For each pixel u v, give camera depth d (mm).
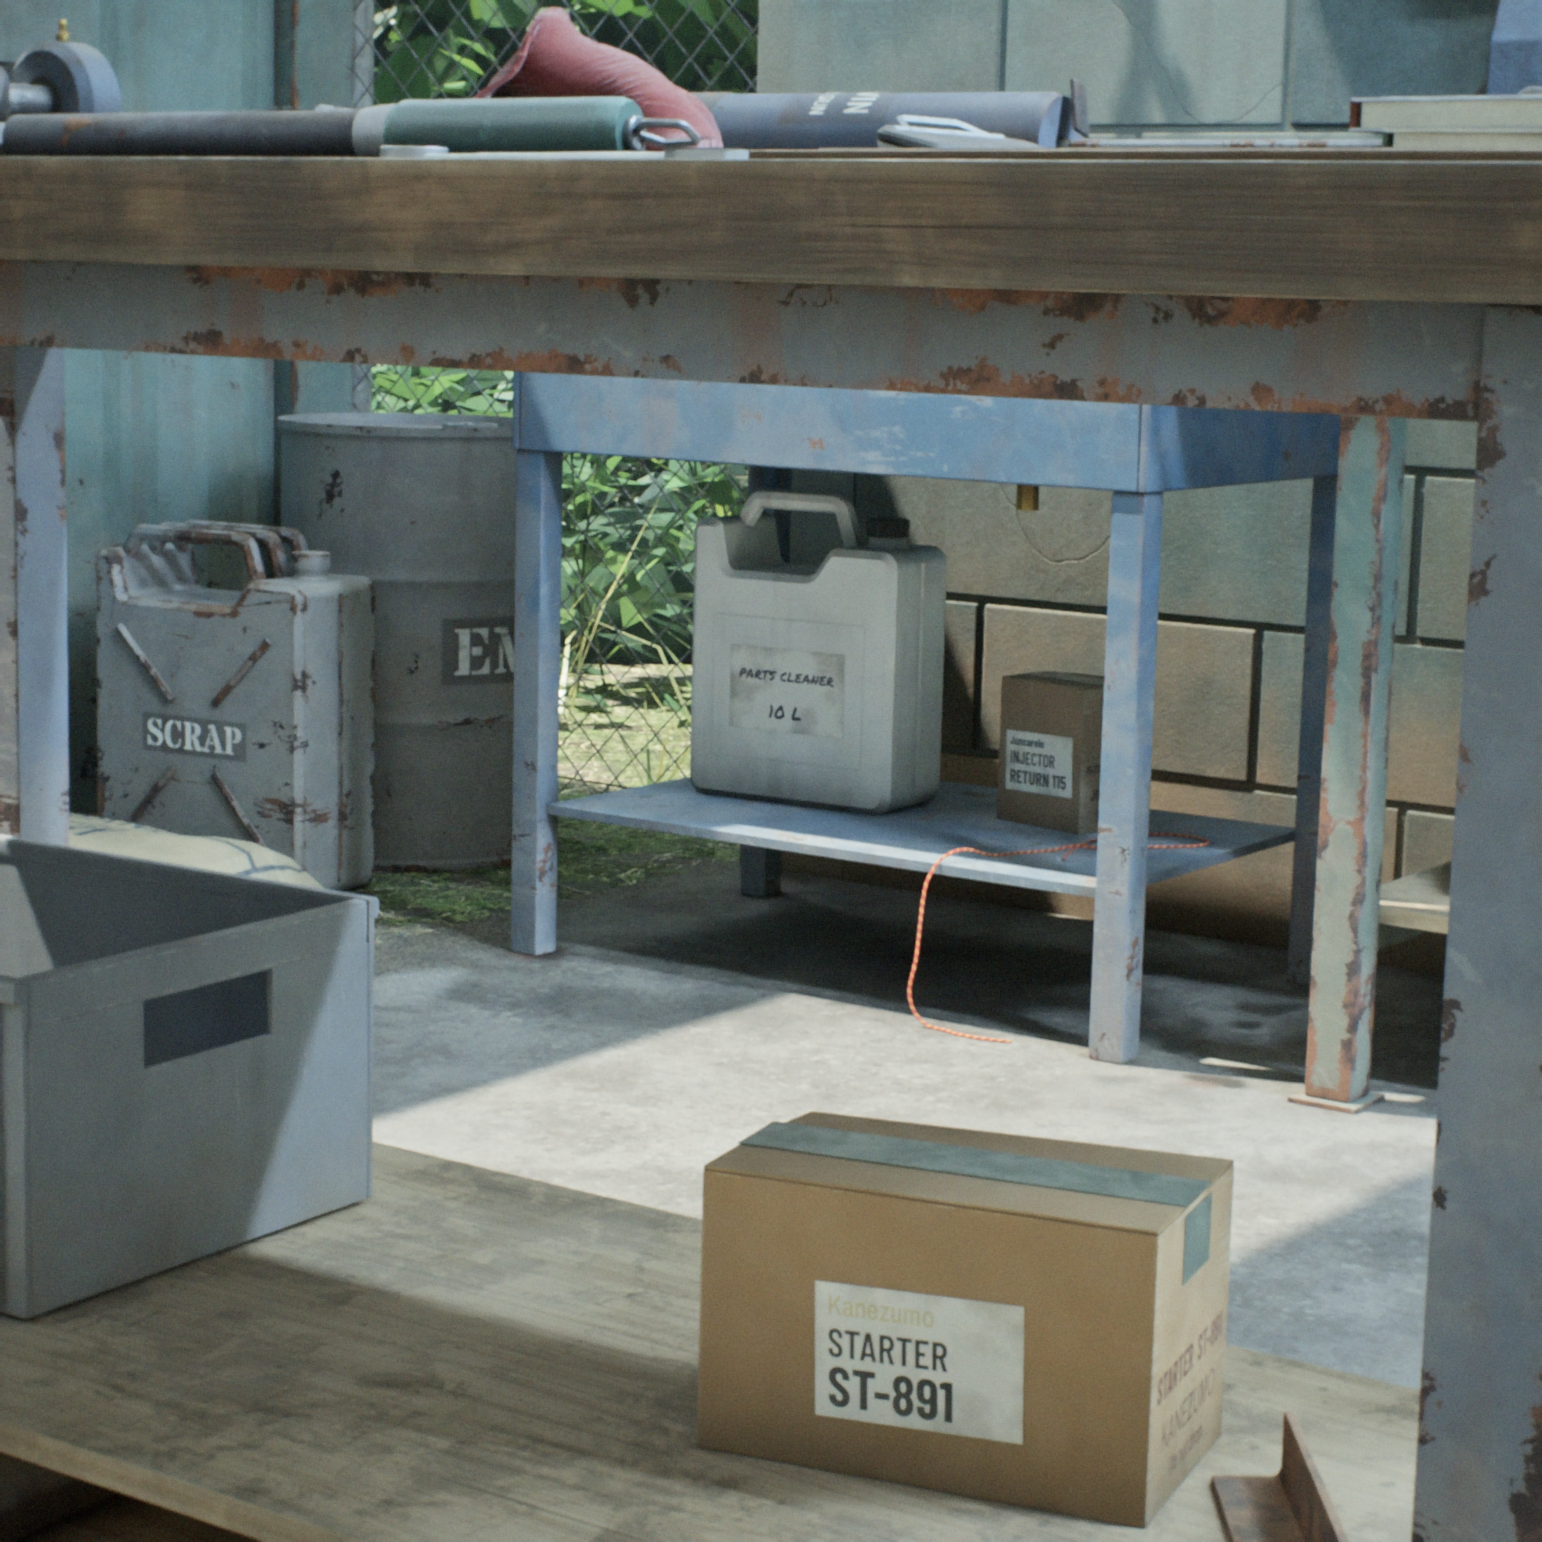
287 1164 1957
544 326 1297
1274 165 1052
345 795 4110
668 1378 1729
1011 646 4105
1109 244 1091
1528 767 1067
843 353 1215
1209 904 3985
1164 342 1136
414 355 1339
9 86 2072
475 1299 1852
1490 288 1014
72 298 1453
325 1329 1794
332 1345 1768
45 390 2325
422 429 4197
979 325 1179
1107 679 3283
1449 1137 1099
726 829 3621
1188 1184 1592
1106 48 3930
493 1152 2944
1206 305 1124
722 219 1183
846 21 4141
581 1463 1604
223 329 1401
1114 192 1087
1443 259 1022
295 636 3999
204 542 4084
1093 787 3648
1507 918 1077
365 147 1451
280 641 4010
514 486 4276
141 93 4398
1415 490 3763
